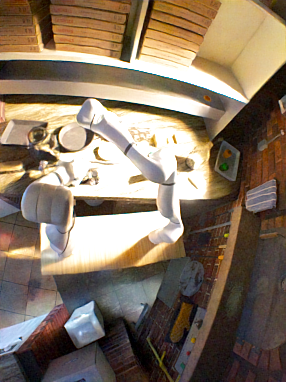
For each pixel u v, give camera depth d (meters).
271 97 1.268
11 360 0.496
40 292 1.305
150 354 1.040
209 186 1.160
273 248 0.667
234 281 0.676
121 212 1.521
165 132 1.157
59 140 0.929
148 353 1.069
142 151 1.111
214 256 1.059
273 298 0.528
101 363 0.608
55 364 0.588
